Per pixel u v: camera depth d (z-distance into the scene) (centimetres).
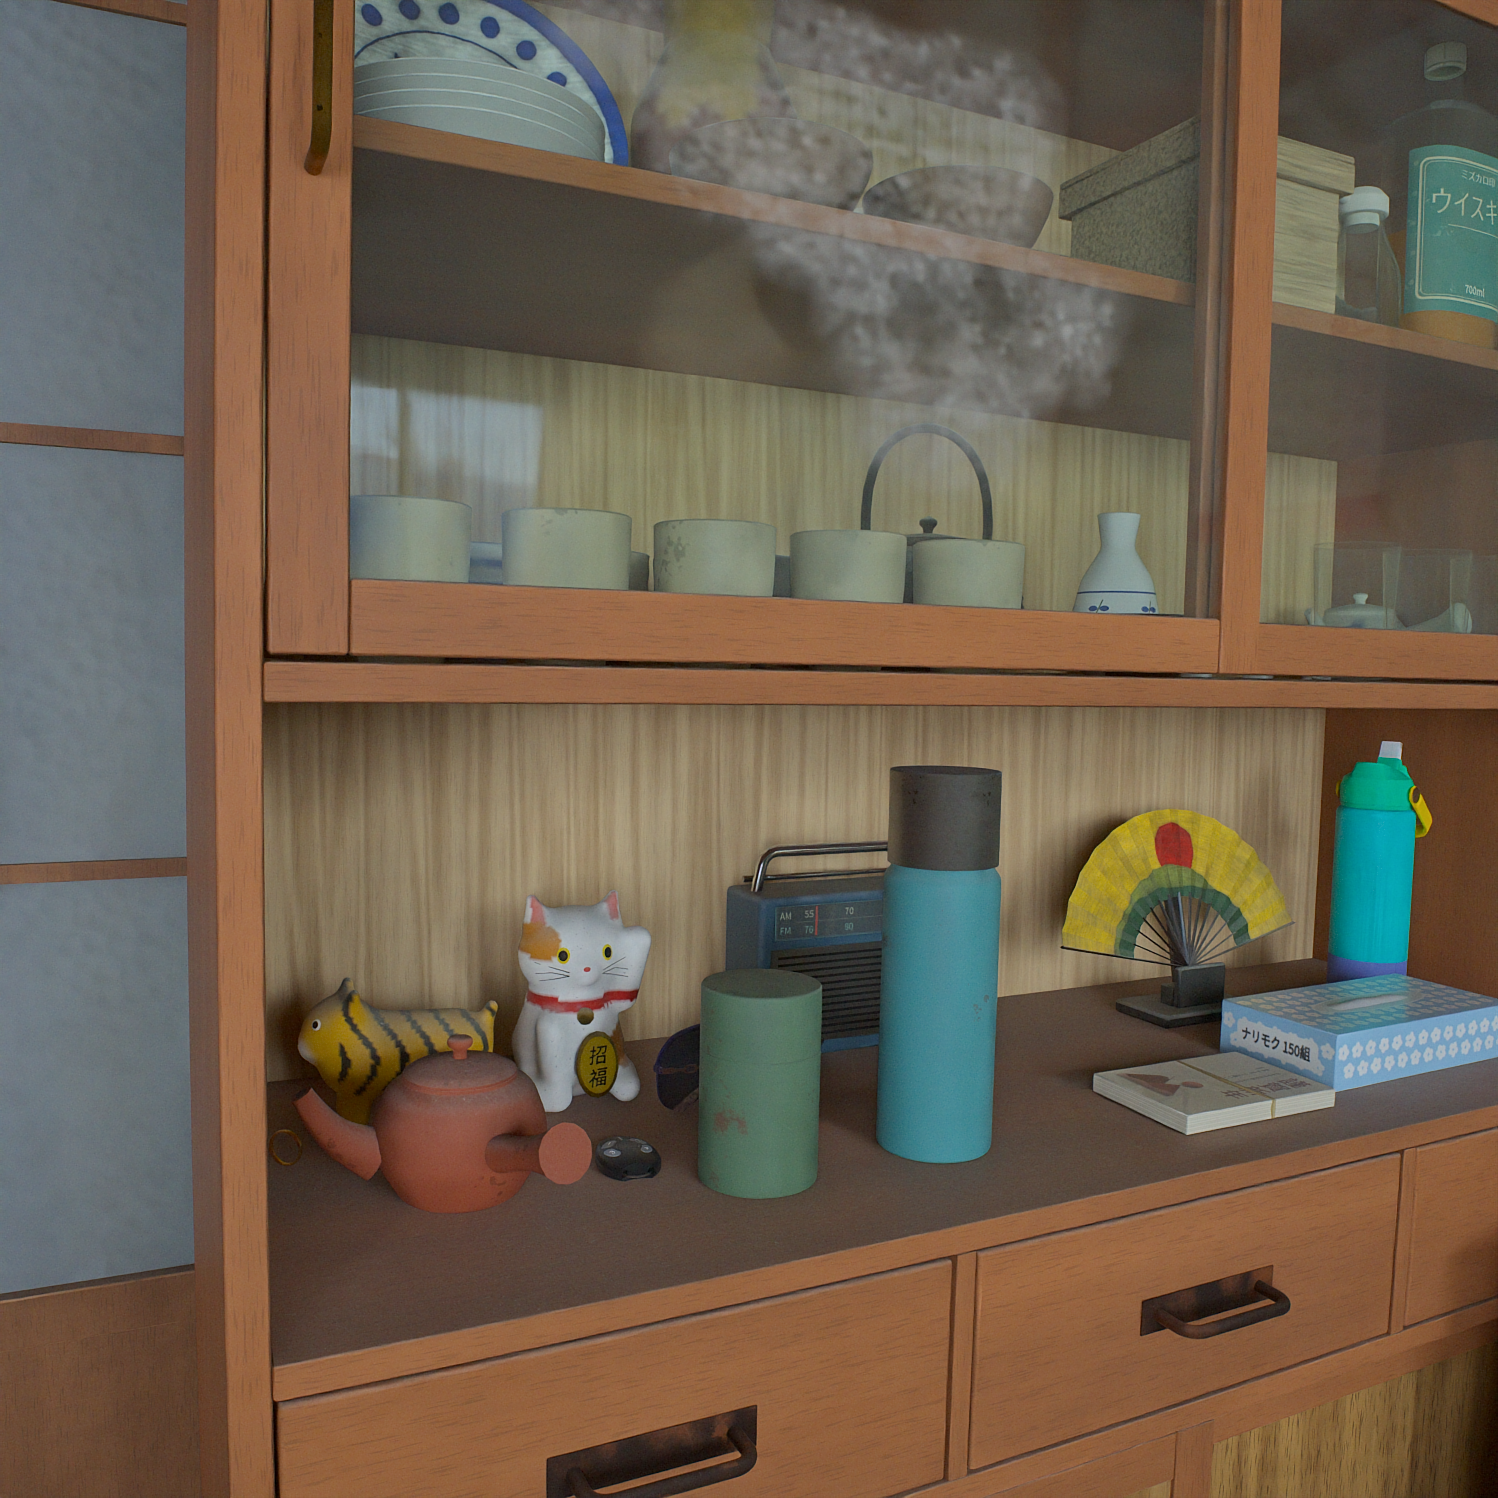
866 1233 71.8
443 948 100.1
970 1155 82.4
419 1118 71.7
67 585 90.5
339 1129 72.1
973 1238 73.5
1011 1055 105.6
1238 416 78.6
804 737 113.0
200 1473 98.3
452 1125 71.4
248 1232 55.7
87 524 90.7
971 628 70.8
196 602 70.2
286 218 53.7
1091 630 74.6
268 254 53.7
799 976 80.7
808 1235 71.4
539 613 59.9
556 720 102.9
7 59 86.3
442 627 58.0
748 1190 76.0
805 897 103.3
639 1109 91.1
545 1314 62.2
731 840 110.6
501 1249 68.8
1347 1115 92.3
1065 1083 98.7
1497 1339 100.8
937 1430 73.4
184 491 88.8
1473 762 126.2
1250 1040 104.6
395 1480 59.4
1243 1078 96.1
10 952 90.5
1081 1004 122.2
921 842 81.1
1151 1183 79.6
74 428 89.4
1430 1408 98.2
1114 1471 80.5
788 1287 68.2
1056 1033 112.3
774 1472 68.7
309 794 94.8
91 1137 93.7
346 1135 72.3
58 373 89.2
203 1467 88.5
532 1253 68.4
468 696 58.3
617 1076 92.3
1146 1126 89.5
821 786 114.2
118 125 89.6
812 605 66.3
